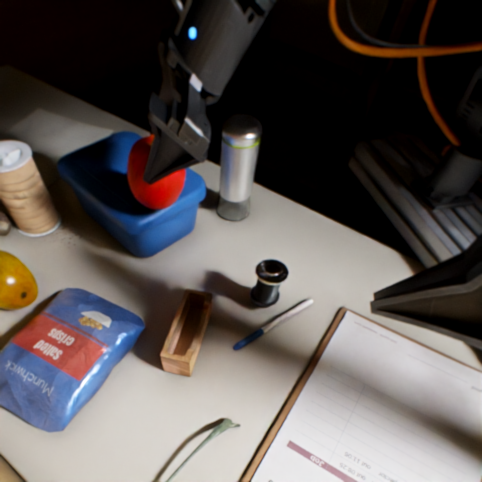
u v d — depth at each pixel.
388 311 0.216
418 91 1.160
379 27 1.088
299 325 0.396
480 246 0.186
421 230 0.437
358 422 0.332
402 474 0.308
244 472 0.313
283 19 1.234
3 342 0.382
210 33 0.219
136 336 0.369
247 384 0.358
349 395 0.347
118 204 0.387
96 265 0.442
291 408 0.340
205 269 0.440
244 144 0.385
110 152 0.435
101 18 0.863
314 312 0.406
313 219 0.490
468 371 0.360
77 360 0.330
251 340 0.379
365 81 1.266
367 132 1.694
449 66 1.112
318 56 1.245
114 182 0.403
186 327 0.380
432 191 0.442
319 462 0.313
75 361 0.329
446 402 0.343
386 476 0.307
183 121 0.234
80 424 0.335
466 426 0.331
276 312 0.405
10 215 0.490
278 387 0.356
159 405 0.345
